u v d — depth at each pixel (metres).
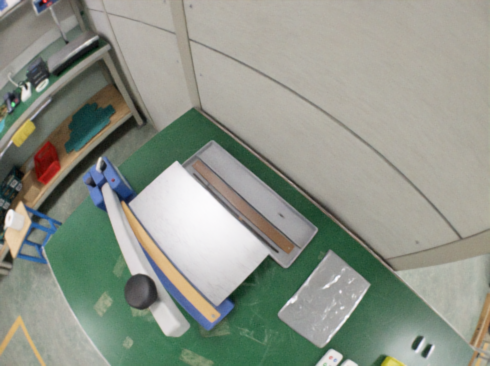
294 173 0.521
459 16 0.080
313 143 0.391
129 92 1.424
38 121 1.134
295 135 0.415
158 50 0.564
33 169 1.127
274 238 0.453
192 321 0.372
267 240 0.459
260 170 0.540
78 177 1.335
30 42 0.671
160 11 0.394
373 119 0.254
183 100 0.714
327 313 0.386
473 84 0.111
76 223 0.445
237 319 0.381
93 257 0.411
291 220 0.481
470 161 0.160
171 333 0.168
